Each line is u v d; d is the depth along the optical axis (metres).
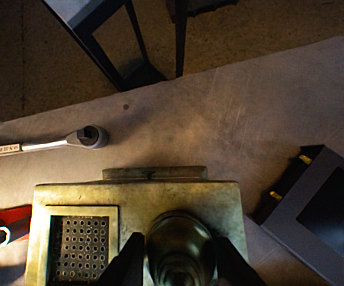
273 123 0.176
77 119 0.217
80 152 0.208
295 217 0.133
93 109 0.216
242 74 0.191
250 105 0.184
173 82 0.204
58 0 0.265
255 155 0.174
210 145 0.183
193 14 1.183
